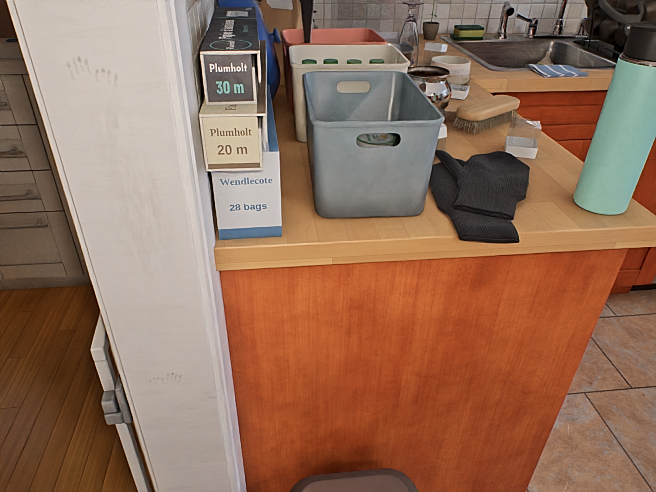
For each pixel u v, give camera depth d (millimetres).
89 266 595
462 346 839
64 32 451
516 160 873
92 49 461
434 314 791
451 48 1711
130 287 612
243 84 542
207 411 752
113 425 1494
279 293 732
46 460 1395
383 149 663
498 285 773
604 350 1784
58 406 1549
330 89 861
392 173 685
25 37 449
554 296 799
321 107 876
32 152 1648
